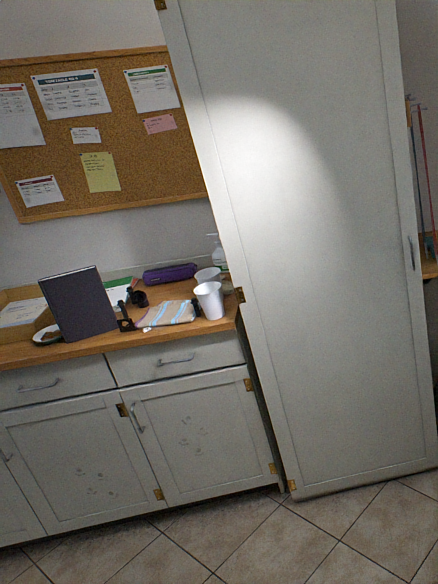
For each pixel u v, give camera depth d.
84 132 1.851
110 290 1.974
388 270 1.771
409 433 2.092
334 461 2.064
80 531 2.074
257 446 2.018
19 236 1.959
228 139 1.484
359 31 1.445
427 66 2.038
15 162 1.843
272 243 1.640
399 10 1.933
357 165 1.599
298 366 1.847
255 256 1.645
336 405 1.954
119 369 1.763
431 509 2.057
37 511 1.915
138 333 1.733
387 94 1.527
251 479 2.078
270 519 2.070
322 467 2.063
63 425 1.802
